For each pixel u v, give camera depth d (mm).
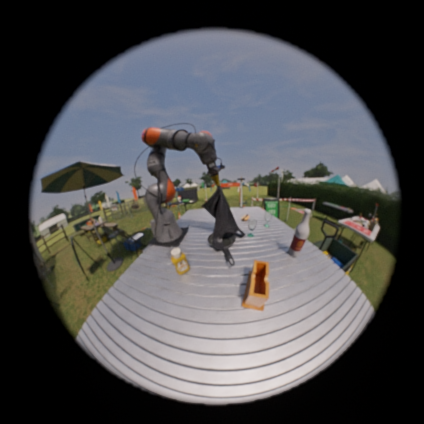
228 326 154
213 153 405
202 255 495
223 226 553
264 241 572
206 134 335
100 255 1142
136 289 248
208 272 378
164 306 206
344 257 414
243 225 834
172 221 622
